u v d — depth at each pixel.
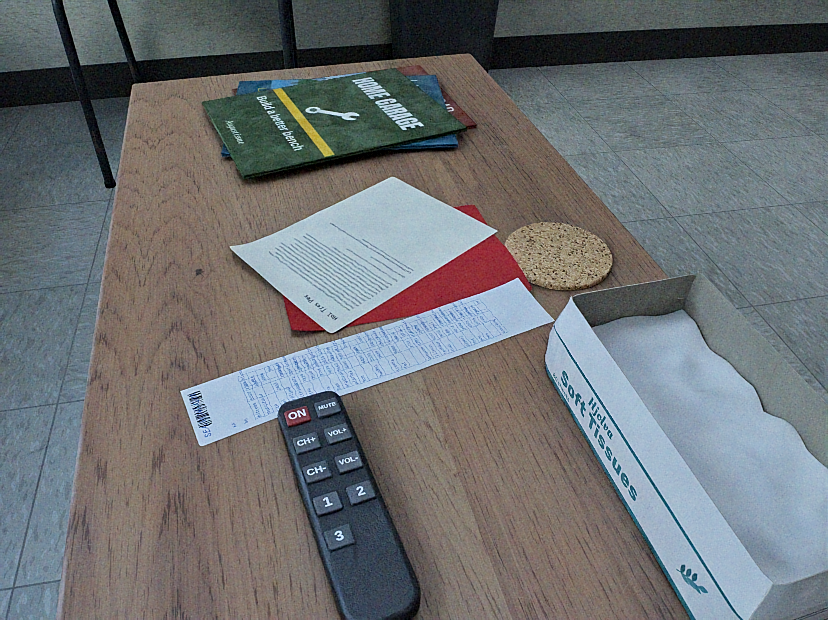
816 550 0.353
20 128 1.732
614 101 1.898
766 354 0.426
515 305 0.559
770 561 0.354
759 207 1.477
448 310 0.553
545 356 0.499
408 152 0.762
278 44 1.884
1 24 1.695
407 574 0.362
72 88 1.837
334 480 0.408
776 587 0.301
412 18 1.640
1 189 1.497
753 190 1.533
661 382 0.447
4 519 0.865
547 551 0.391
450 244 0.624
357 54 1.946
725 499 0.381
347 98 0.837
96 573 0.376
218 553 0.388
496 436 0.456
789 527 0.371
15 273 1.263
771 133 1.763
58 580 0.804
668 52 2.148
